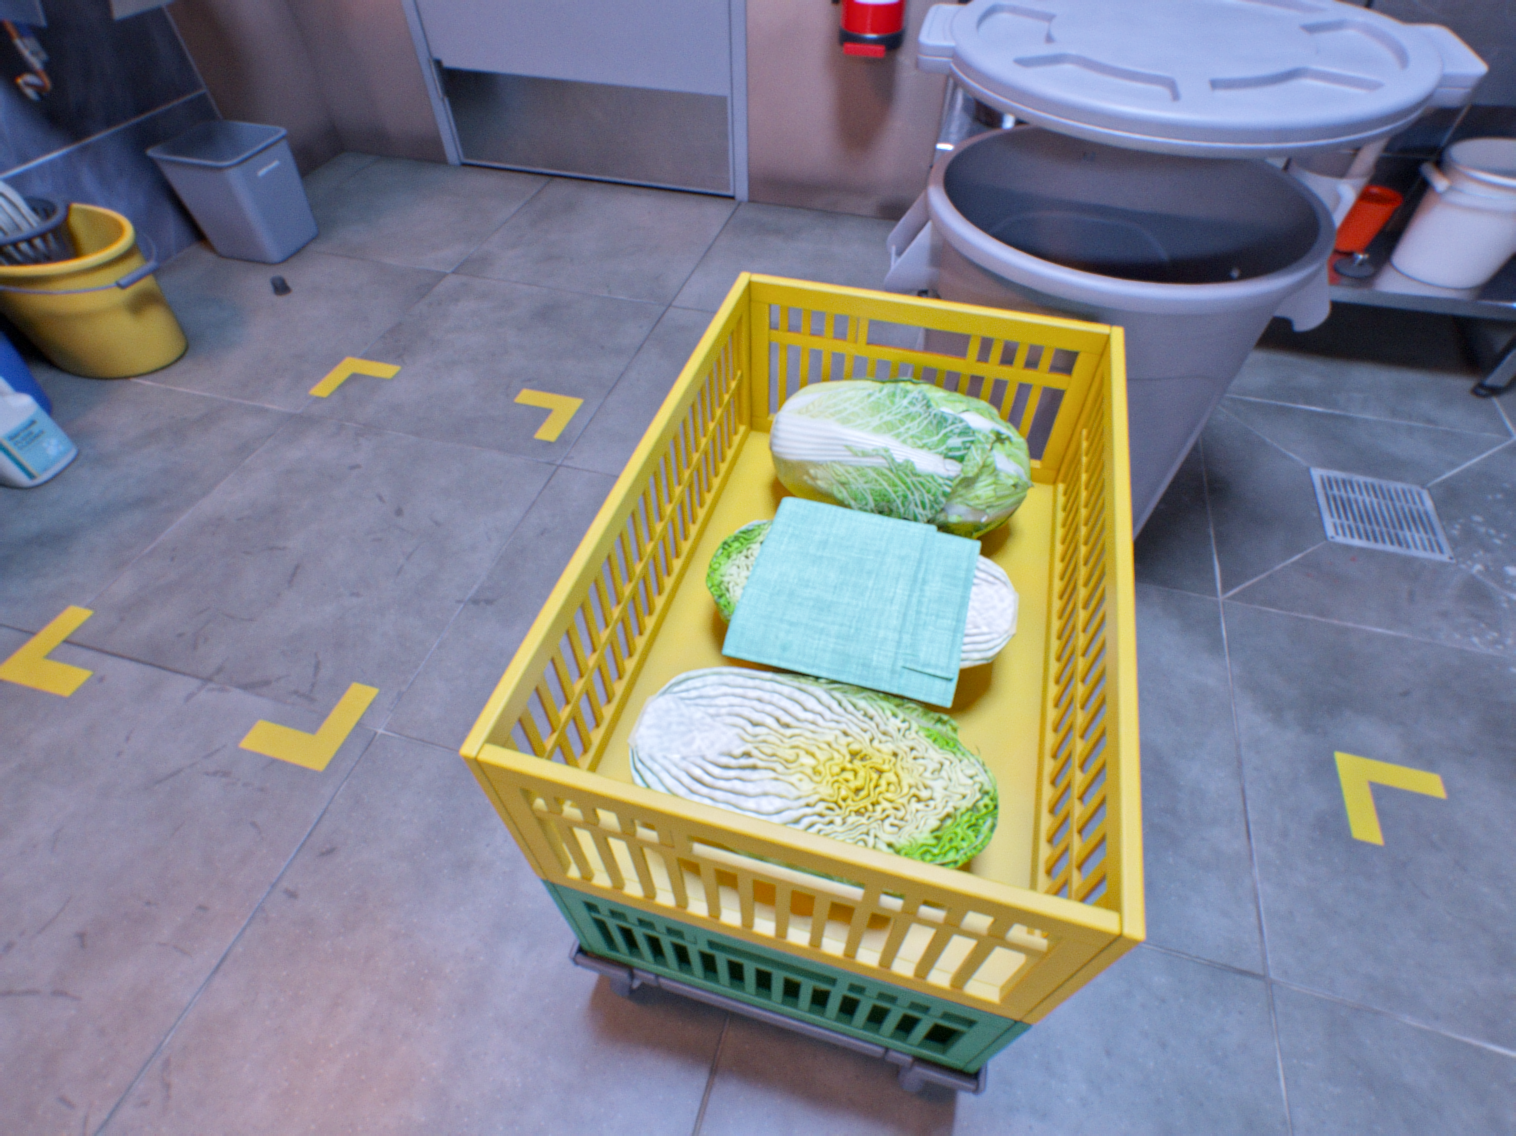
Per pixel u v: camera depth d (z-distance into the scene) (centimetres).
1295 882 98.5
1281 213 102.5
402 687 117.5
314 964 92.1
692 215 219.3
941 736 63.5
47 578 131.4
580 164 231.2
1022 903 41.4
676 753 60.6
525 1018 88.4
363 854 100.7
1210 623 125.5
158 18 189.2
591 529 59.3
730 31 195.0
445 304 188.6
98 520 140.4
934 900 43.7
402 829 103.0
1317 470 149.9
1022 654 77.1
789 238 210.3
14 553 135.1
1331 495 146.8
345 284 194.9
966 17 90.7
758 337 89.0
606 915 67.9
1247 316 89.8
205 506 142.9
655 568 75.7
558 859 58.1
